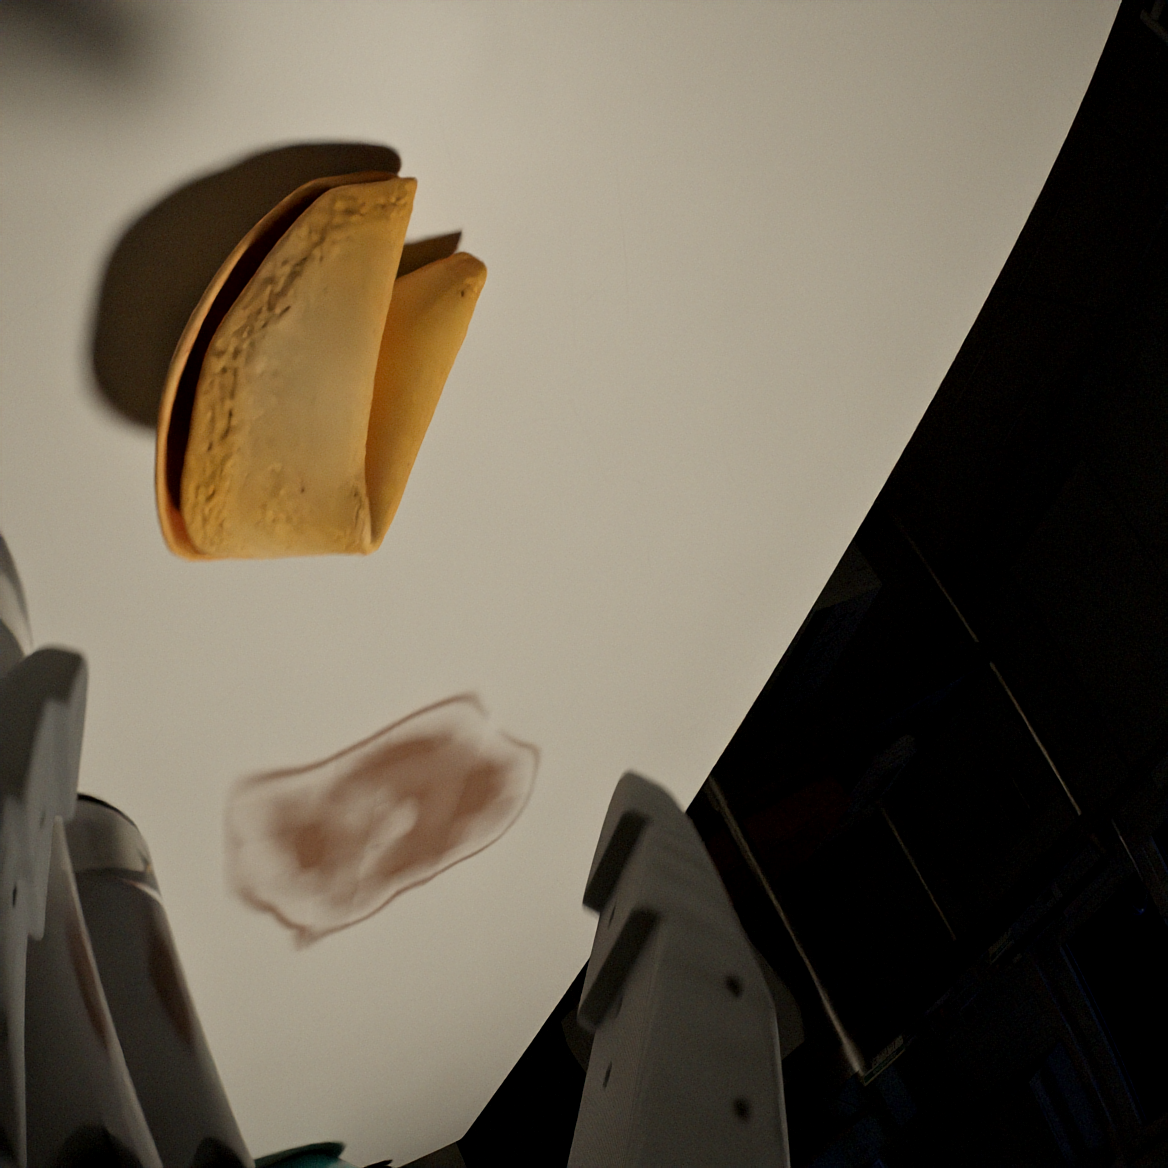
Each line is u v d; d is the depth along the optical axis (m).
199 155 0.101
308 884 0.244
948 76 0.165
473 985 0.389
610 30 0.122
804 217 0.173
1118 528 2.361
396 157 0.119
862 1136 3.387
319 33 0.099
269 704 0.182
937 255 0.207
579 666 0.244
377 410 0.120
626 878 0.077
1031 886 1.296
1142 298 2.219
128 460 0.124
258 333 0.102
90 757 0.160
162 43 0.087
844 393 0.226
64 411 0.111
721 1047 0.061
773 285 0.182
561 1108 2.569
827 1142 3.066
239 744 0.185
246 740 0.186
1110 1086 3.032
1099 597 2.445
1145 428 2.234
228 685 0.171
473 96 0.118
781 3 0.133
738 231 0.166
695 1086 0.057
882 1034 1.061
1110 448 2.351
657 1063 0.058
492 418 0.165
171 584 0.145
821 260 0.185
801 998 3.710
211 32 0.090
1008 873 2.821
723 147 0.150
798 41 0.141
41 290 0.097
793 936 1.112
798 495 0.249
